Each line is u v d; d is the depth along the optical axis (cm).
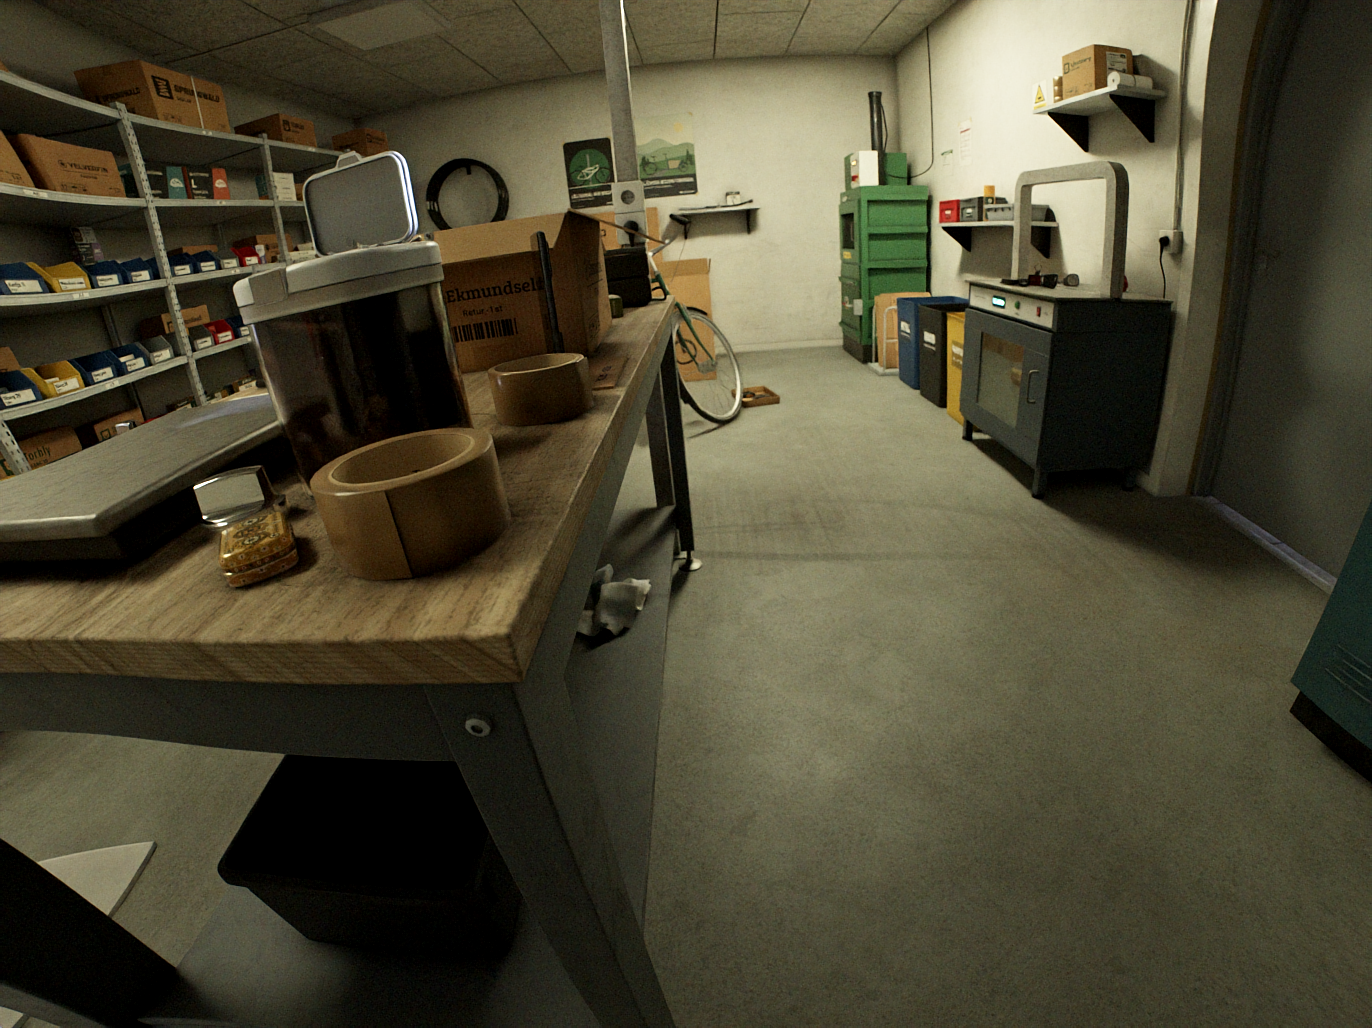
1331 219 136.4
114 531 29.8
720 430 335.8
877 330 433.8
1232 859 81.2
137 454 41.0
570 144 469.7
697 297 428.8
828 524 220.4
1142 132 181.5
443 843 83.1
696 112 460.4
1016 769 112.0
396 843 82.8
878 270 441.5
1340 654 91.1
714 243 508.9
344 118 432.3
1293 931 68.8
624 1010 42.5
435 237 69.5
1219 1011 62.0
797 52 431.6
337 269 31.3
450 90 431.9
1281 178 150.0
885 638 156.8
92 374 185.0
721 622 170.2
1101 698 125.8
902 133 457.8
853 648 154.3
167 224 253.6
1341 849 78.0
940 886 91.4
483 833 64.0
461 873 78.2
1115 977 69.3
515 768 28.3
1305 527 160.5
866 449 290.0
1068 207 251.4
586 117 460.3
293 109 362.8
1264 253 163.1
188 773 119.7
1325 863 76.5
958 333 299.3
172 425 50.8
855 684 141.7
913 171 449.0
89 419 219.1
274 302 31.5
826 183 486.6
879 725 128.6
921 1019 70.7
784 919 89.7
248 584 28.3
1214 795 94.4
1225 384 192.1
